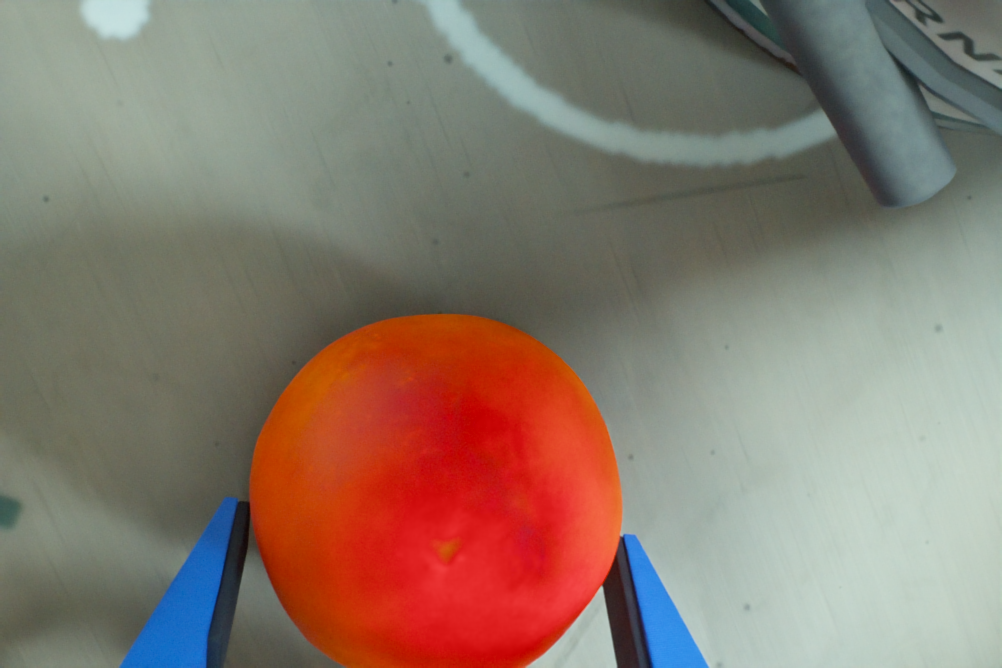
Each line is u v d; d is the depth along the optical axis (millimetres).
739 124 215
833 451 227
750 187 217
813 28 126
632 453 225
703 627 232
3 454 218
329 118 211
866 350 224
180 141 210
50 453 219
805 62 129
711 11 211
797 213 219
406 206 214
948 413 227
